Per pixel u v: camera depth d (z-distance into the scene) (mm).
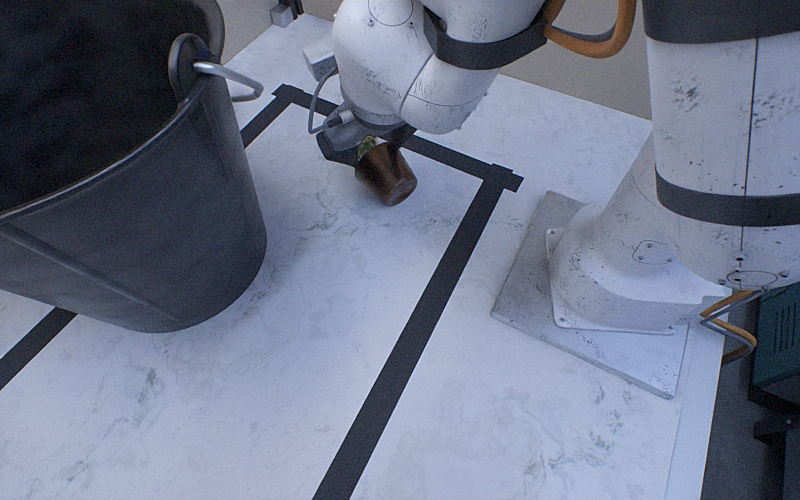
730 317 1331
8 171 423
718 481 1096
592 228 424
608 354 440
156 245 329
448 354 454
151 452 407
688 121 159
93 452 408
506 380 439
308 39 755
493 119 643
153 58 433
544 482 391
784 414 1169
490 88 681
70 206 254
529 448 406
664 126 170
